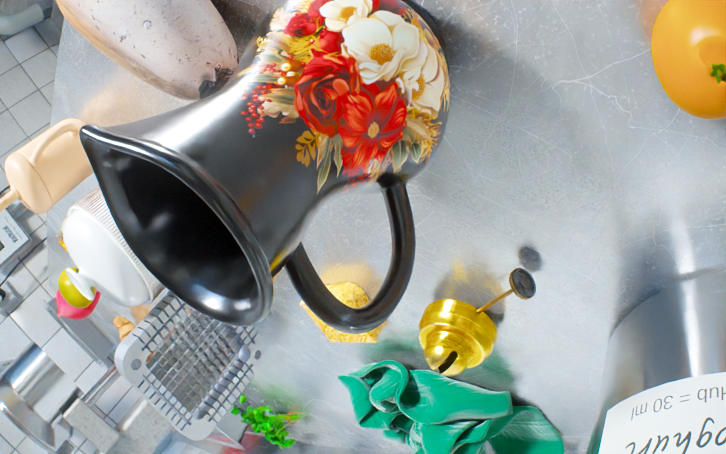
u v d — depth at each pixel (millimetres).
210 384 472
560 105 193
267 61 149
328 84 147
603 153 195
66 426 801
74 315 734
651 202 195
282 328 481
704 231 186
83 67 368
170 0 210
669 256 206
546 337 292
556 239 240
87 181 522
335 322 155
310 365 509
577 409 324
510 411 338
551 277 258
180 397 441
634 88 169
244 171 116
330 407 570
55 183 386
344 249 340
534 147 214
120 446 546
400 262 183
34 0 1286
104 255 354
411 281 325
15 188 369
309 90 143
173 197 158
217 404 468
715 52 105
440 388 359
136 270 371
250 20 249
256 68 148
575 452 365
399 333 375
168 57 217
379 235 311
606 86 175
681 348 176
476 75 206
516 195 236
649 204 197
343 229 326
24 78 1393
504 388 354
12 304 1163
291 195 131
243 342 506
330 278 373
